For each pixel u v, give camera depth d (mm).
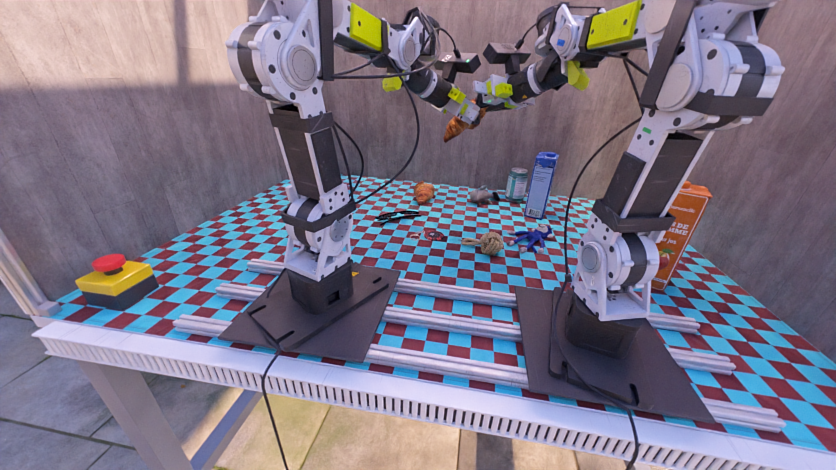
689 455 387
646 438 392
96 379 600
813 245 565
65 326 504
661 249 635
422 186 1044
